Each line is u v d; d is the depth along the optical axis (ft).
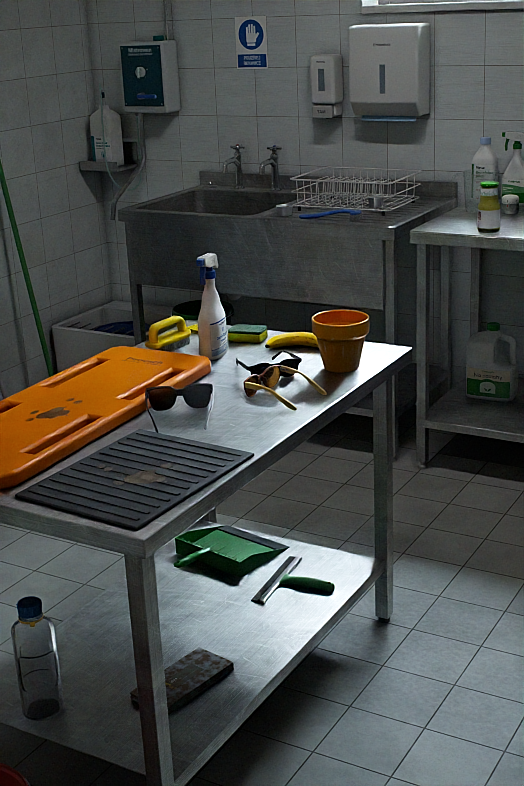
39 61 15.616
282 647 8.792
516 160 13.476
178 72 15.880
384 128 14.581
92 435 7.768
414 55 13.622
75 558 11.785
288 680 9.517
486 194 12.111
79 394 8.427
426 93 13.993
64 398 8.357
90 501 6.822
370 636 10.109
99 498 6.858
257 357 9.464
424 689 9.304
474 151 14.070
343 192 14.144
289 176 15.450
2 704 8.229
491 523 12.118
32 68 15.513
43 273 16.290
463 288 14.729
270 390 8.281
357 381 8.770
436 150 14.318
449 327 14.843
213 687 8.322
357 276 13.179
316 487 13.206
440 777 8.250
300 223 13.318
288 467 13.800
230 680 8.398
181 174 16.400
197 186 16.101
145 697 6.969
